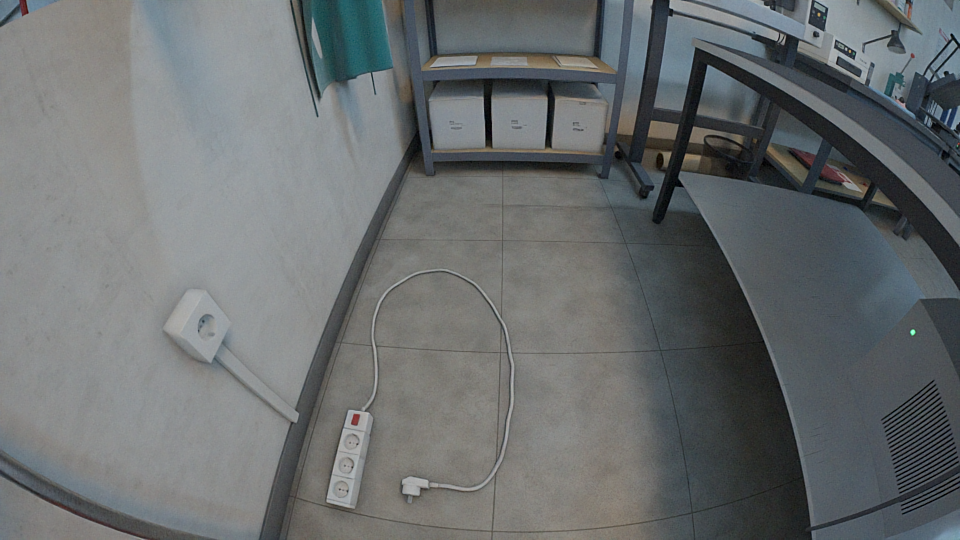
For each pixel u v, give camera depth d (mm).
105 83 209
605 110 1265
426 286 1047
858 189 1115
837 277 652
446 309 978
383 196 1309
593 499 576
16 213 121
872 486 243
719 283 977
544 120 1336
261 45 502
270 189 614
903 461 194
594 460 640
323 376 824
